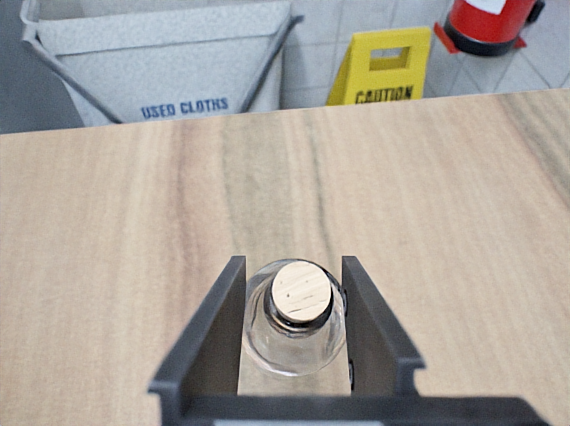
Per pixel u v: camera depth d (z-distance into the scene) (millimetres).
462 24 826
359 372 99
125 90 697
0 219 406
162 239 400
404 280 384
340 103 1181
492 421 57
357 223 417
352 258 131
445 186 448
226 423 57
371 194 438
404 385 64
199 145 469
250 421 57
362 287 100
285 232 409
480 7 780
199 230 407
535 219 427
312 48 1155
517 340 356
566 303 376
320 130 488
